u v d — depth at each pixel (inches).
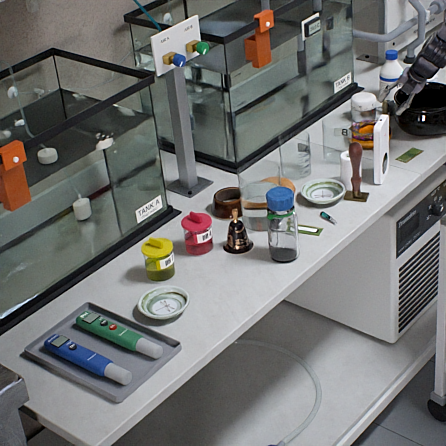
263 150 87.88
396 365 96.12
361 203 79.09
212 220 78.95
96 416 60.27
